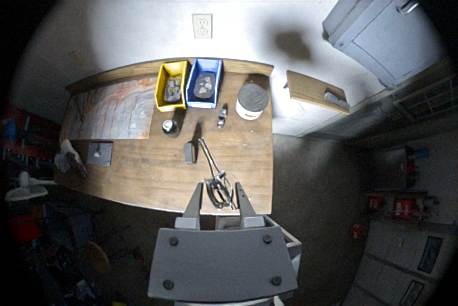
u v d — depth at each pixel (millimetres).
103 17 151
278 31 329
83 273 853
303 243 1407
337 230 1488
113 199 423
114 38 260
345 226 1513
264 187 509
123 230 1056
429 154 623
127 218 1187
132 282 1052
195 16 271
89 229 834
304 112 933
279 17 271
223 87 534
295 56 434
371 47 178
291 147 1513
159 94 452
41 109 371
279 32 332
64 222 771
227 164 501
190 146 416
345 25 167
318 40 324
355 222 1547
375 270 1079
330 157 1579
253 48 424
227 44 408
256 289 55
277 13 257
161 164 470
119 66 417
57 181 356
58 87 317
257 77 560
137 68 447
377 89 451
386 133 974
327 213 1490
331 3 165
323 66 449
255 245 79
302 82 522
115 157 444
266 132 534
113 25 204
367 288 1027
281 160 1480
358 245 1521
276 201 1423
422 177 733
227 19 296
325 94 521
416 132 685
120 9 159
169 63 435
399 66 170
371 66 241
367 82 439
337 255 1450
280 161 1477
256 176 509
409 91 318
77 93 427
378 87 433
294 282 57
